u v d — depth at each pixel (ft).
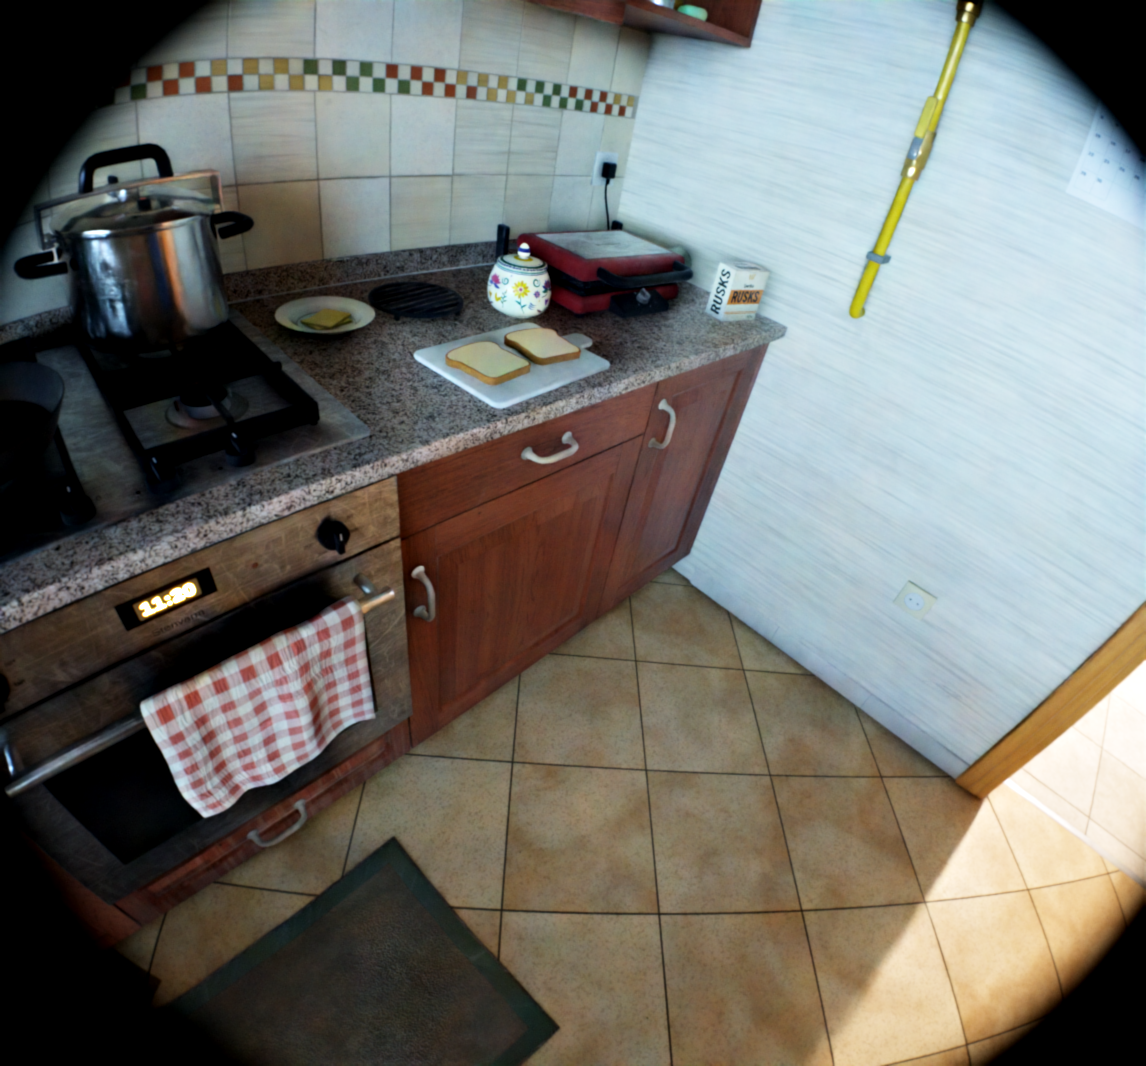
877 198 3.771
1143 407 3.146
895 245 3.820
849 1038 3.336
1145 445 3.210
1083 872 4.419
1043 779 5.159
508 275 3.517
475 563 3.402
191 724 2.032
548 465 3.387
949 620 4.589
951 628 4.601
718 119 4.280
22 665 1.622
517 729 4.735
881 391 4.296
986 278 3.514
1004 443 3.827
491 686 4.485
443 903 3.638
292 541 2.244
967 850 4.502
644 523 4.936
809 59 3.658
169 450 1.983
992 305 3.553
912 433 4.254
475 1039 3.073
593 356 3.394
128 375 2.317
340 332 3.087
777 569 5.604
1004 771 4.648
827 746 5.115
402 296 3.539
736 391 4.799
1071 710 4.068
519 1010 3.237
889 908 4.060
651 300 4.101
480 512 3.160
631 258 3.909
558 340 3.377
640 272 3.986
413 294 3.600
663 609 6.065
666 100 4.492
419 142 3.554
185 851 2.717
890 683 5.202
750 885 4.074
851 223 3.959
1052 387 3.486
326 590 2.529
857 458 4.633
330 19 2.736
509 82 3.736
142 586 1.847
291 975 3.124
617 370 3.374
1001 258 3.406
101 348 2.300
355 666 2.621
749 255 4.584
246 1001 2.945
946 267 3.655
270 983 3.059
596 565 4.672
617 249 4.008
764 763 4.883
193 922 3.208
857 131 3.669
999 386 3.714
